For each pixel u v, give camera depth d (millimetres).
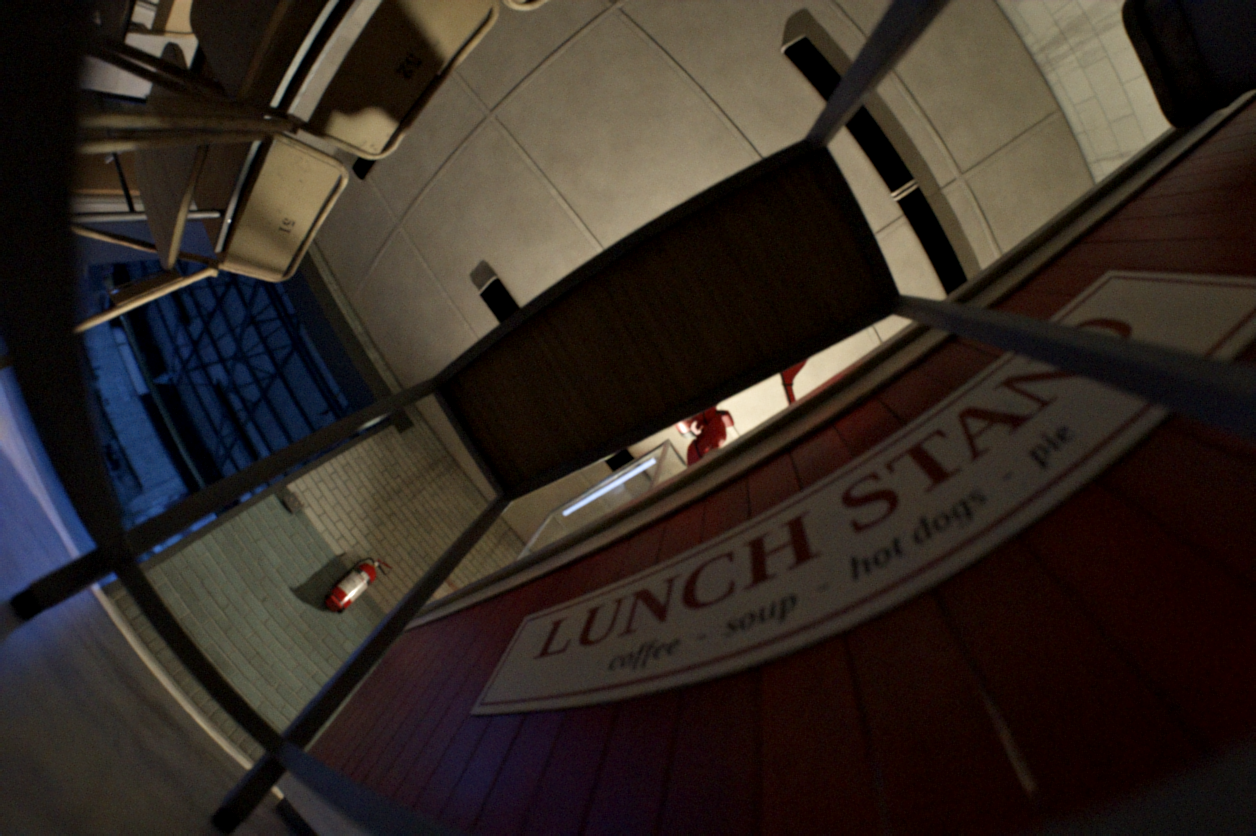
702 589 513
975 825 107
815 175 623
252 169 662
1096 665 121
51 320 50
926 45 1545
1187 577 102
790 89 1908
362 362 2972
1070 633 148
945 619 239
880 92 1765
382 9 392
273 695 1210
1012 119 1548
